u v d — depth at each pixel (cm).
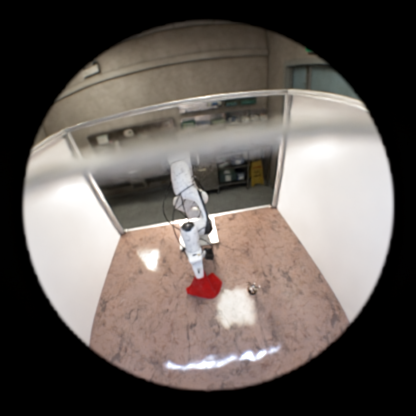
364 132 13.5
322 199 88.2
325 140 13.7
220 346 74.5
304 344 68.5
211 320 85.2
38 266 60.3
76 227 94.0
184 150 12.9
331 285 87.9
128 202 353.4
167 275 110.6
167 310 91.9
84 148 299.0
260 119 279.2
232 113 291.7
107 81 236.8
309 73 170.5
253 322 81.7
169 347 76.0
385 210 50.1
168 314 89.9
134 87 249.6
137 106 268.5
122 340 79.2
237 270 107.7
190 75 248.9
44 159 73.9
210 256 86.9
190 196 84.6
